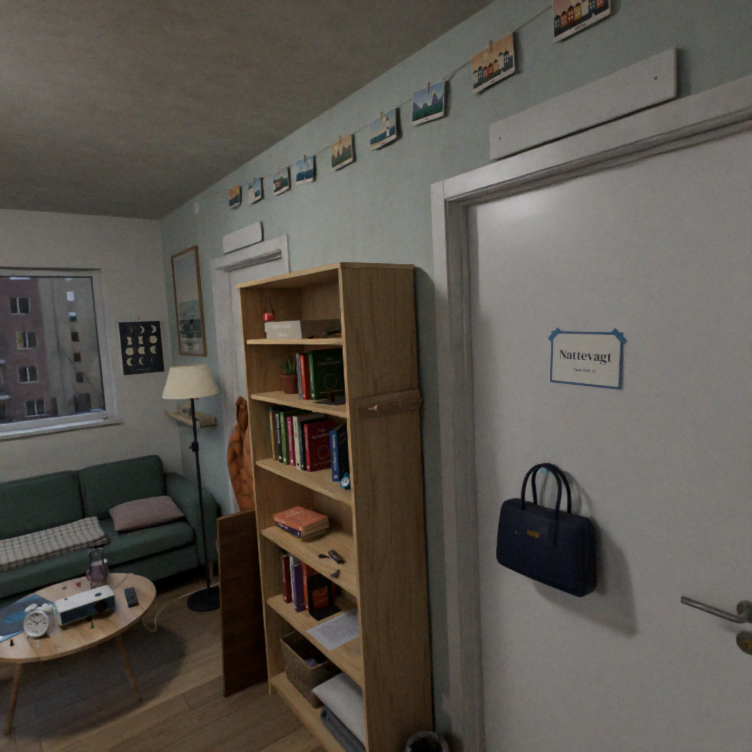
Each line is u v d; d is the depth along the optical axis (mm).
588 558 1418
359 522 1723
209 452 3711
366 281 1689
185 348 3862
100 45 1575
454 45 1582
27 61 1645
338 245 2178
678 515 1281
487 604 1822
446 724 1945
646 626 1375
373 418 1736
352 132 2024
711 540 1228
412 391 1812
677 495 1278
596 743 1532
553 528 1454
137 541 3266
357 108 1984
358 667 1898
